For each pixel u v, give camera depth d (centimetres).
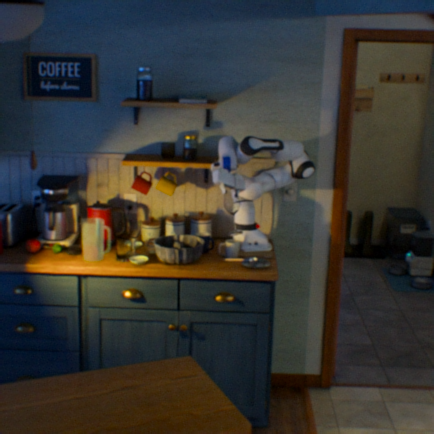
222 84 416.1
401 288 630.9
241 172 426.5
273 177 407.6
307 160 406.4
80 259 391.0
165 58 413.7
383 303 596.9
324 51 410.1
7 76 418.9
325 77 413.4
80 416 224.1
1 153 427.2
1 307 389.0
